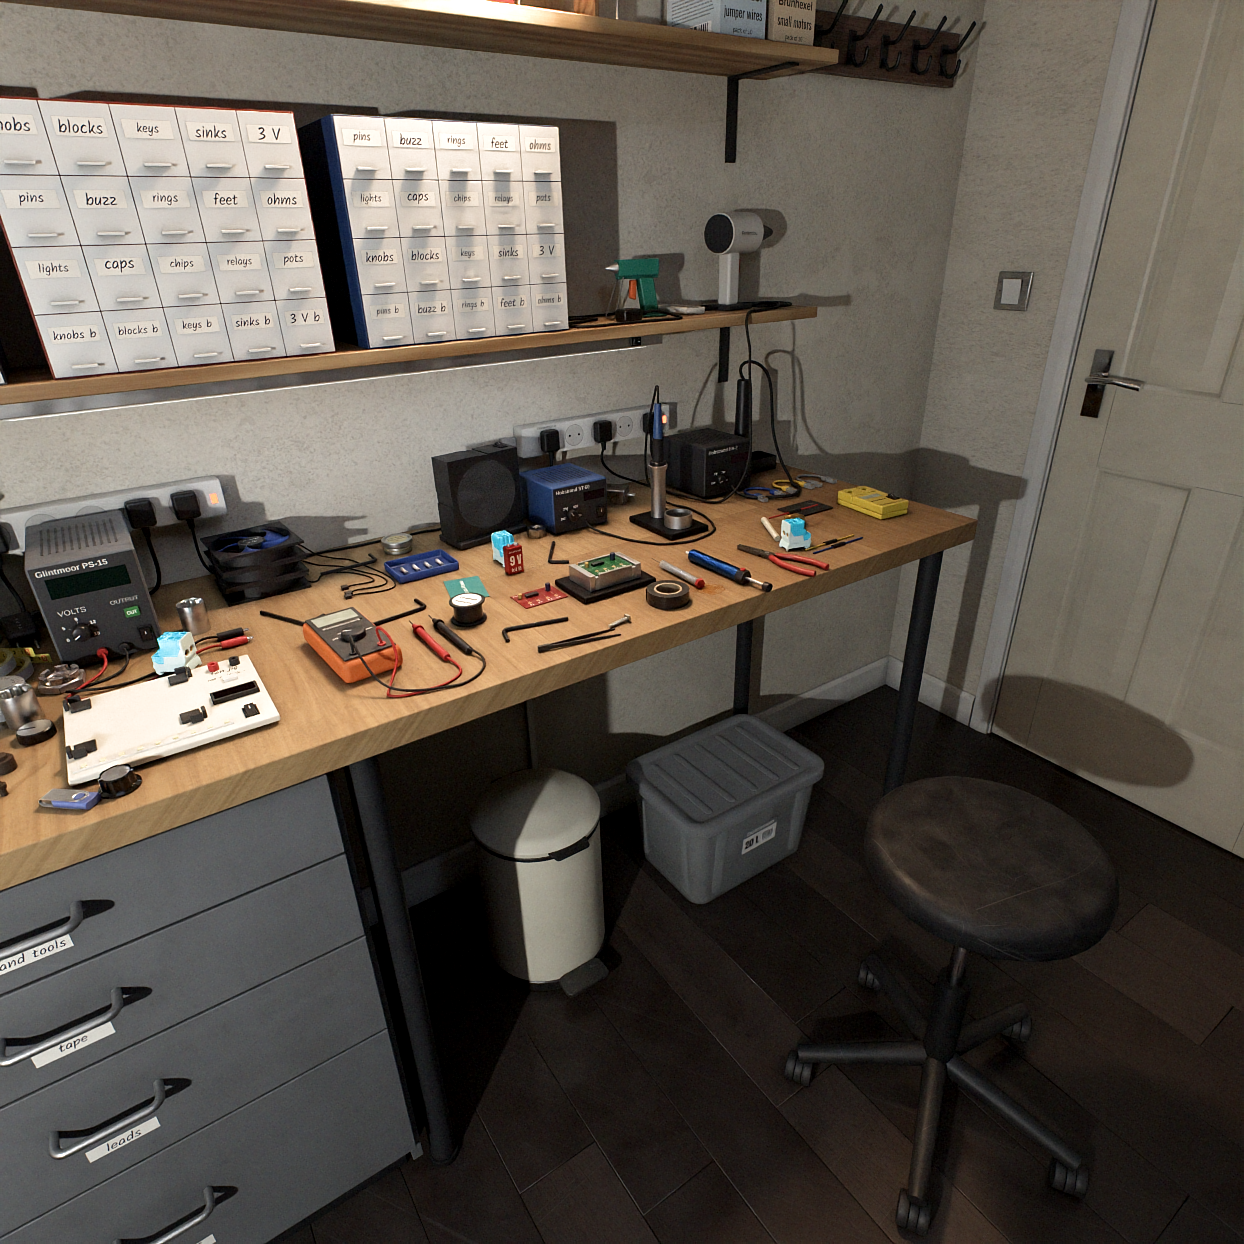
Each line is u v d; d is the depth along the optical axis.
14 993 0.757
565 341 1.273
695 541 1.351
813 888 1.771
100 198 0.891
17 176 0.846
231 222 0.969
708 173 1.525
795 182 1.650
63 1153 0.813
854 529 1.385
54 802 0.743
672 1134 1.295
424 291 1.130
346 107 1.147
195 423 1.183
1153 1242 1.143
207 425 1.193
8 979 0.749
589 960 1.558
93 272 0.911
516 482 1.382
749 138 1.549
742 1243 1.154
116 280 0.926
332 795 0.897
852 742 2.268
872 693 2.504
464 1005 1.522
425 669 0.972
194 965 0.856
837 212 1.744
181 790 0.768
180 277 0.960
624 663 1.043
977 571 2.177
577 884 1.461
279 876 0.877
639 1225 1.178
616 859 1.867
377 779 0.929
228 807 0.799
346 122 1.000
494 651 1.010
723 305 1.523
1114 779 2.015
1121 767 1.991
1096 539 1.896
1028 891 1.017
